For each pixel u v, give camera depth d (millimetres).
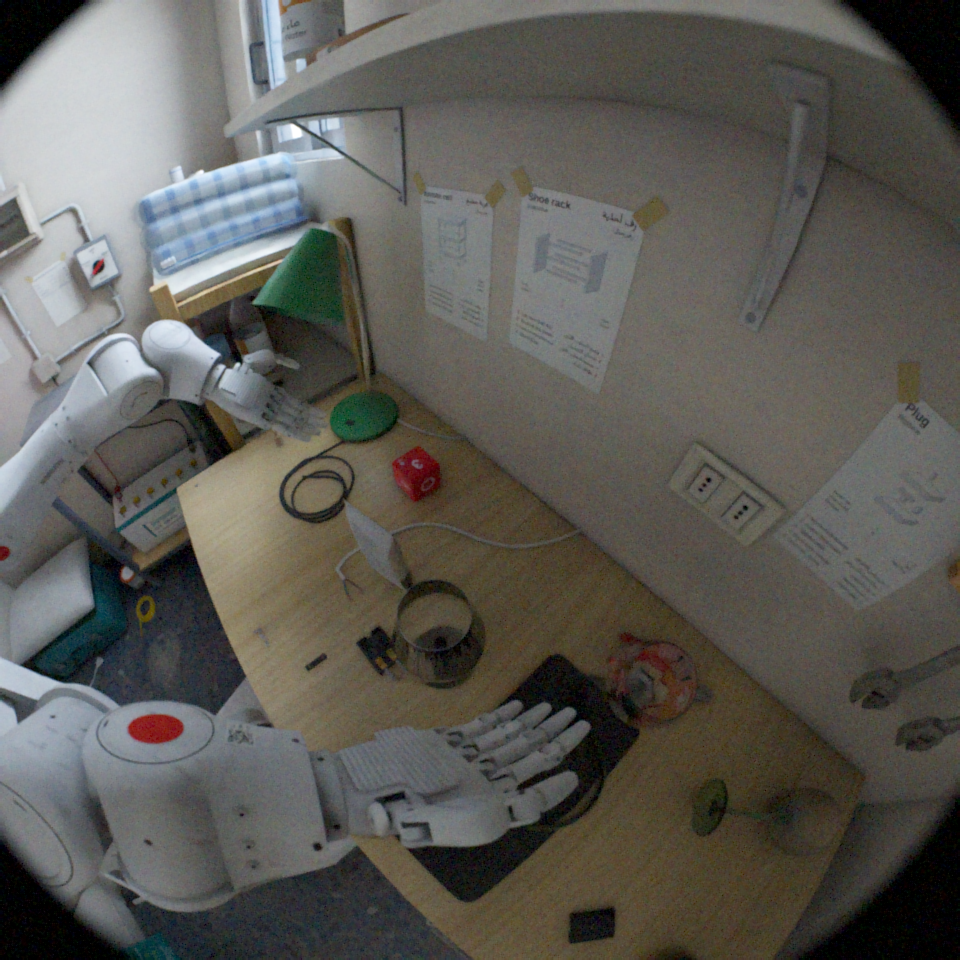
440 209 428
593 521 544
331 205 624
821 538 256
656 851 265
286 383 871
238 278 529
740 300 233
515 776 172
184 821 80
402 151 403
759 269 203
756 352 244
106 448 1127
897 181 76
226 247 584
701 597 431
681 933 175
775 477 279
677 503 397
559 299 379
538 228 343
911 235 99
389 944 520
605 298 335
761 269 201
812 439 233
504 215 365
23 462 248
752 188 174
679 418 342
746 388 267
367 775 150
